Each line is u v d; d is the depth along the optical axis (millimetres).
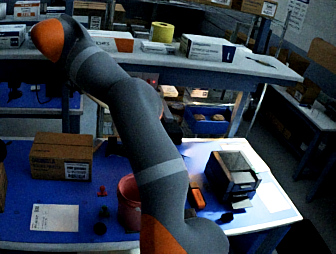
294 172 3009
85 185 1305
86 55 762
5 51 968
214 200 1380
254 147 3527
